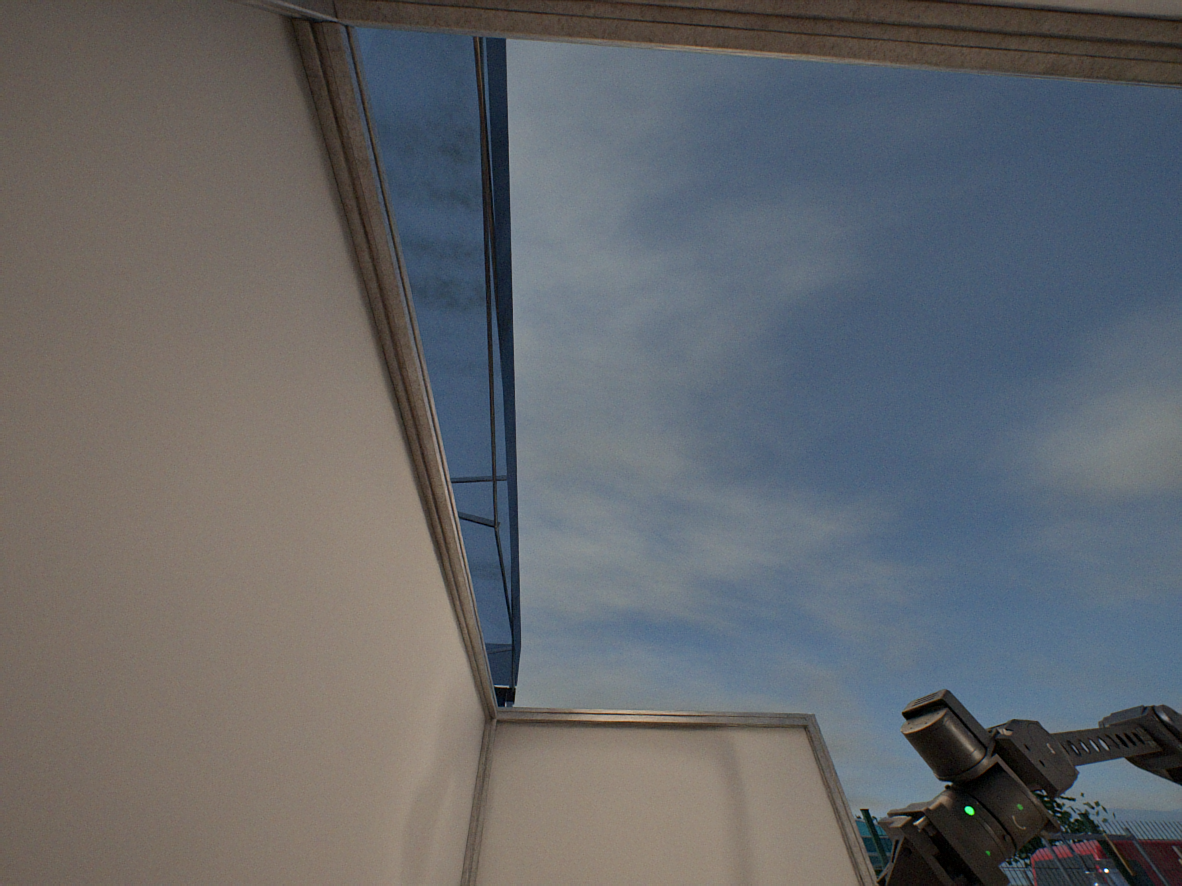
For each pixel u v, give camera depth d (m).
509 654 2.871
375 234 0.460
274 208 0.343
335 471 0.451
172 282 0.258
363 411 0.508
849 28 0.360
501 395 1.556
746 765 1.495
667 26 0.354
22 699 0.194
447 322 1.370
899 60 0.367
